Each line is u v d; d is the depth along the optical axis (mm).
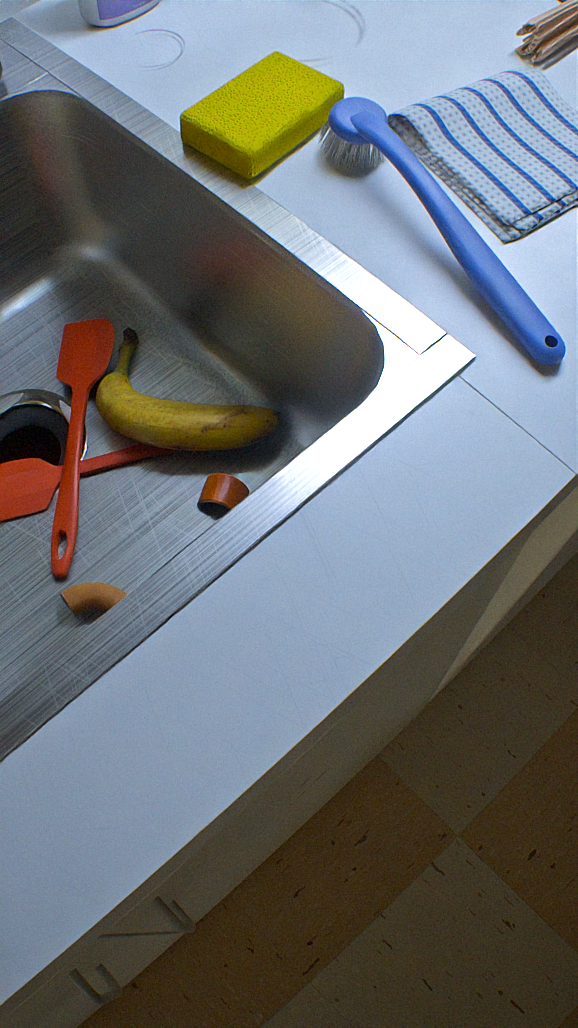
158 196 651
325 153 614
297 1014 1161
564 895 1226
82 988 602
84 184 731
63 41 681
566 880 1236
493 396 521
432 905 1226
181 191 618
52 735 436
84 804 421
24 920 396
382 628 459
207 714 440
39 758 431
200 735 436
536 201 583
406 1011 1160
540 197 585
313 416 695
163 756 431
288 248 569
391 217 585
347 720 680
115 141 644
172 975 1186
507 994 1167
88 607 652
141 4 683
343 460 500
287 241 572
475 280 541
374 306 547
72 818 418
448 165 597
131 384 754
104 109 635
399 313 545
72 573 679
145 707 442
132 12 684
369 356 562
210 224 618
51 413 754
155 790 424
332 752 770
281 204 591
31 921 396
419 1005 1164
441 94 644
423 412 517
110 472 718
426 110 606
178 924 626
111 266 799
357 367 590
